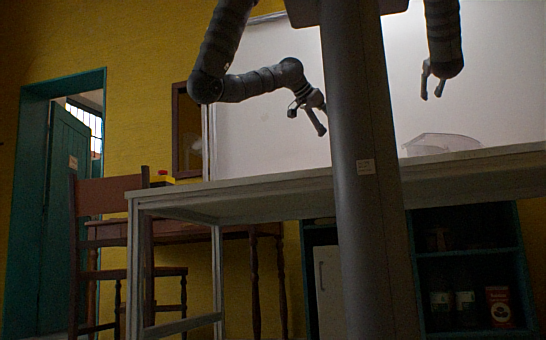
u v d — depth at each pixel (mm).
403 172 1391
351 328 917
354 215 940
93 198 2226
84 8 3884
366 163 951
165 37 3538
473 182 1736
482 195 1984
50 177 4044
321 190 1474
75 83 3897
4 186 3760
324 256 2291
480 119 2102
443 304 2161
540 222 2454
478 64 2157
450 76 1336
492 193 1974
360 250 920
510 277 2347
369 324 885
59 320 4055
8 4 4209
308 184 1474
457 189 1878
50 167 4065
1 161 3829
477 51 2172
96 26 3796
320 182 1464
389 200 938
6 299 3518
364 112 977
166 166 3292
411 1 2319
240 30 1202
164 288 3097
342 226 963
